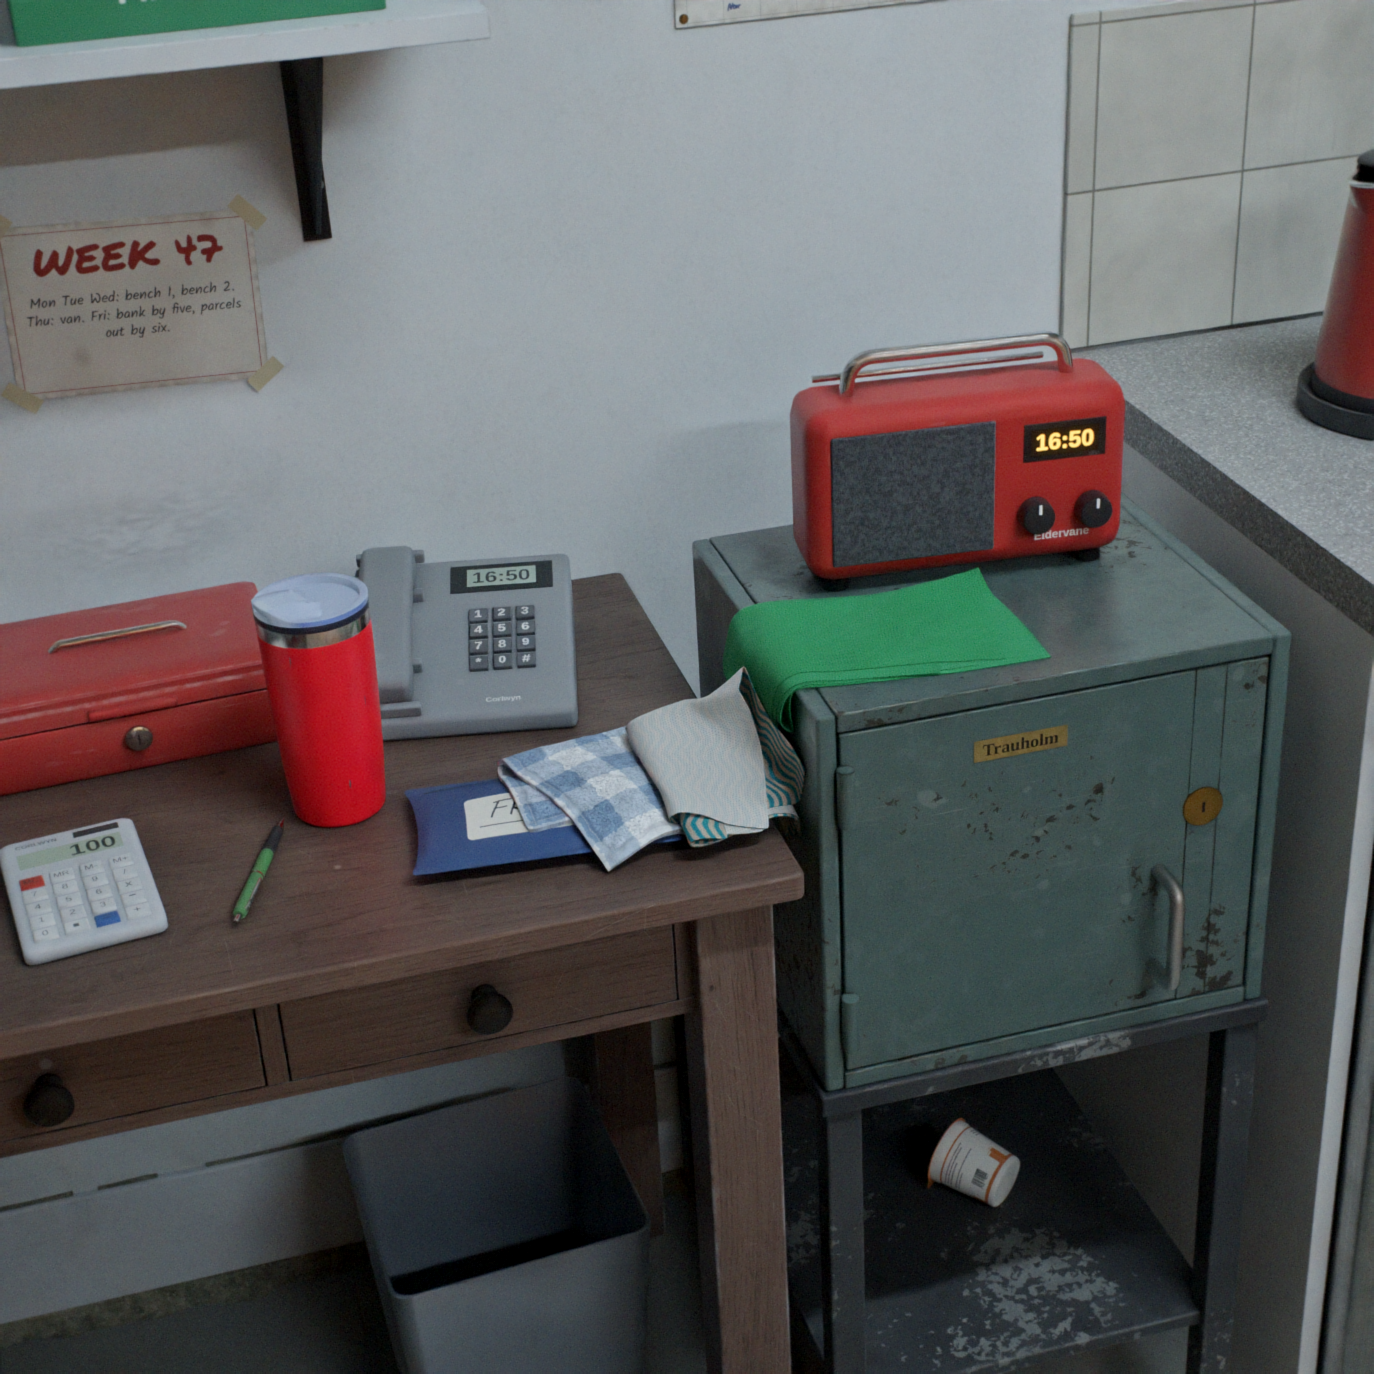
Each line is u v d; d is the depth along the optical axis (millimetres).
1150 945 1756
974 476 1712
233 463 1940
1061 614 1700
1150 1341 2185
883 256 2021
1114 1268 2031
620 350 1992
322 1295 2299
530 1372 1993
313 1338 2245
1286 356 2064
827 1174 1773
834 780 1601
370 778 1675
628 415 2022
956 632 1675
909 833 1642
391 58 1822
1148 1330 1970
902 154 1982
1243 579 1826
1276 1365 2031
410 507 2004
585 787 1644
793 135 1946
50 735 1734
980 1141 2106
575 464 2029
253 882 1604
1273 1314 2018
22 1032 1475
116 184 1807
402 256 1899
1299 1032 1869
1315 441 1877
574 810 1627
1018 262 2061
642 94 1893
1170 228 2079
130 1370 2220
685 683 1865
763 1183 1742
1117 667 1624
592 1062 2250
